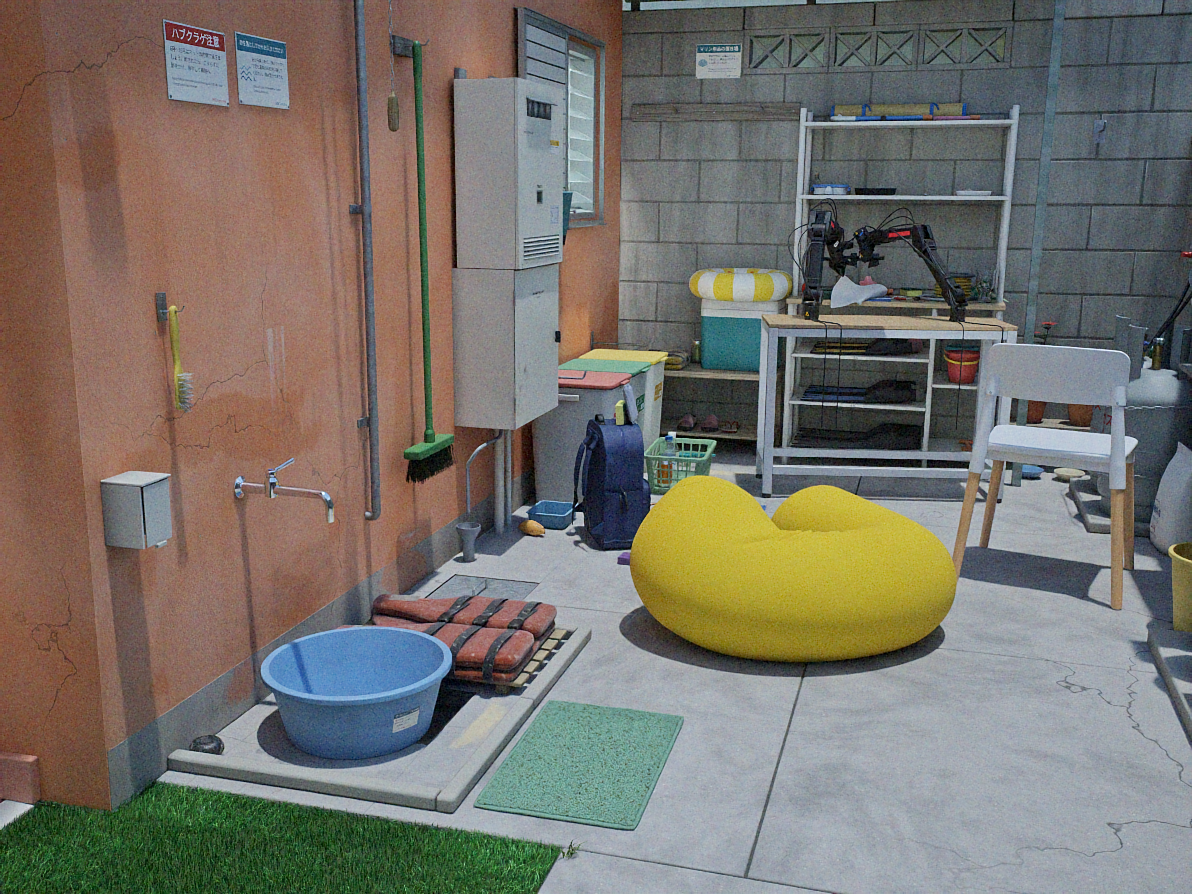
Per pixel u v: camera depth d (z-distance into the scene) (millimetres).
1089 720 2903
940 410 5721
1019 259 5488
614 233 5888
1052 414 5585
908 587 3172
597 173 5530
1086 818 2453
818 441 5600
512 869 2262
